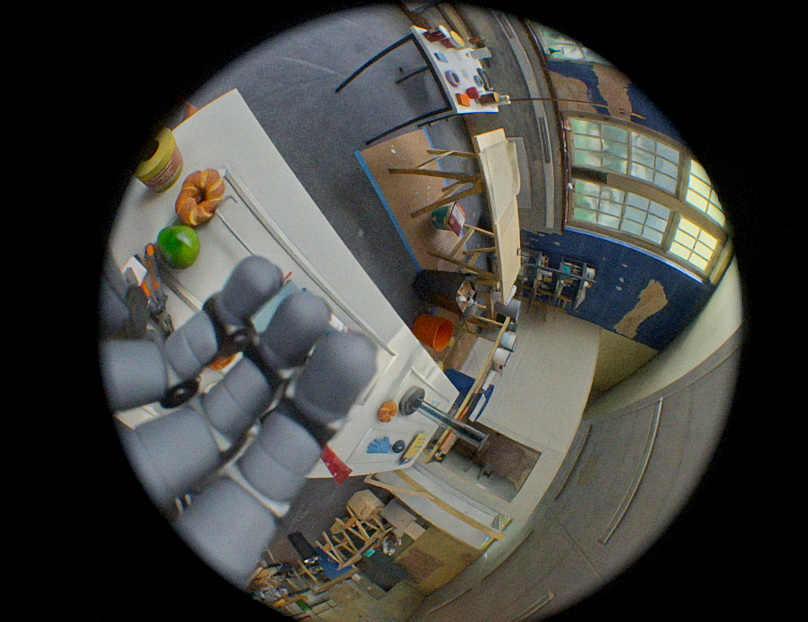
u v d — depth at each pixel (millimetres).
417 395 899
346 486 1943
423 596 1743
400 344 740
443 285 1616
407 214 1489
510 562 1440
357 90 640
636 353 2401
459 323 2903
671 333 1423
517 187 1222
